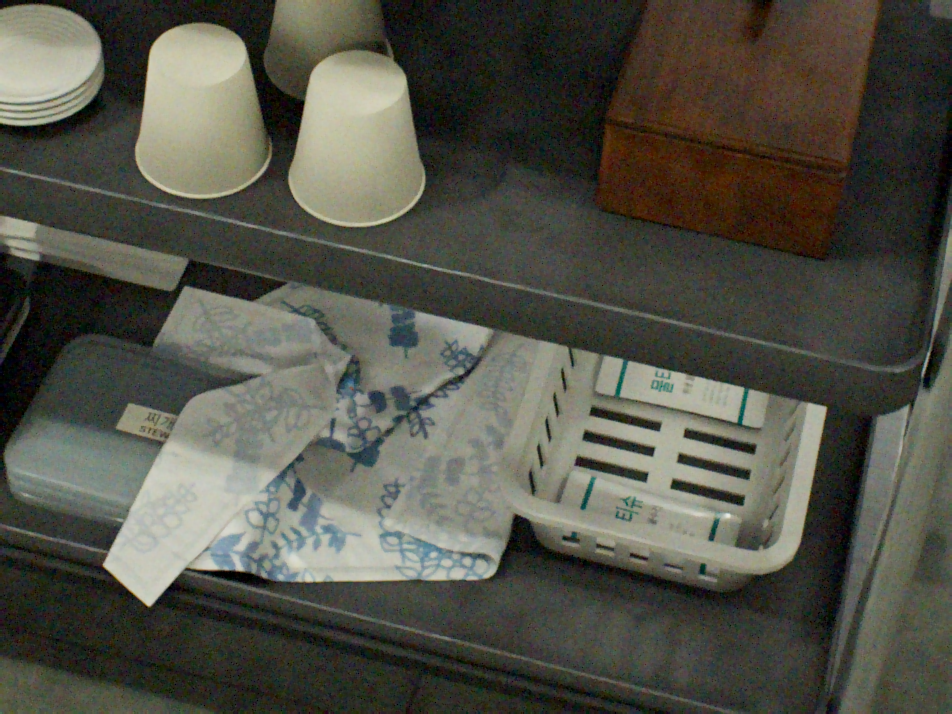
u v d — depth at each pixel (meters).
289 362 1.529
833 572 1.434
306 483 1.450
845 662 1.301
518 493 1.381
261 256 1.153
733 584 1.403
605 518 1.371
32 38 1.241
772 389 1.119
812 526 1.459
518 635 1.391
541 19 1.304
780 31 1.197
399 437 1.486
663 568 1.409
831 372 1.099
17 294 1.478
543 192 1.204
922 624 1.646
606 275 1.163
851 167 1.228
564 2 1.315
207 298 1.574
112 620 1.618
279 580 1.410
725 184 1.157
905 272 1.174
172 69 1.158
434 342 1.546
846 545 1.442
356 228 1.179
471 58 1.277
